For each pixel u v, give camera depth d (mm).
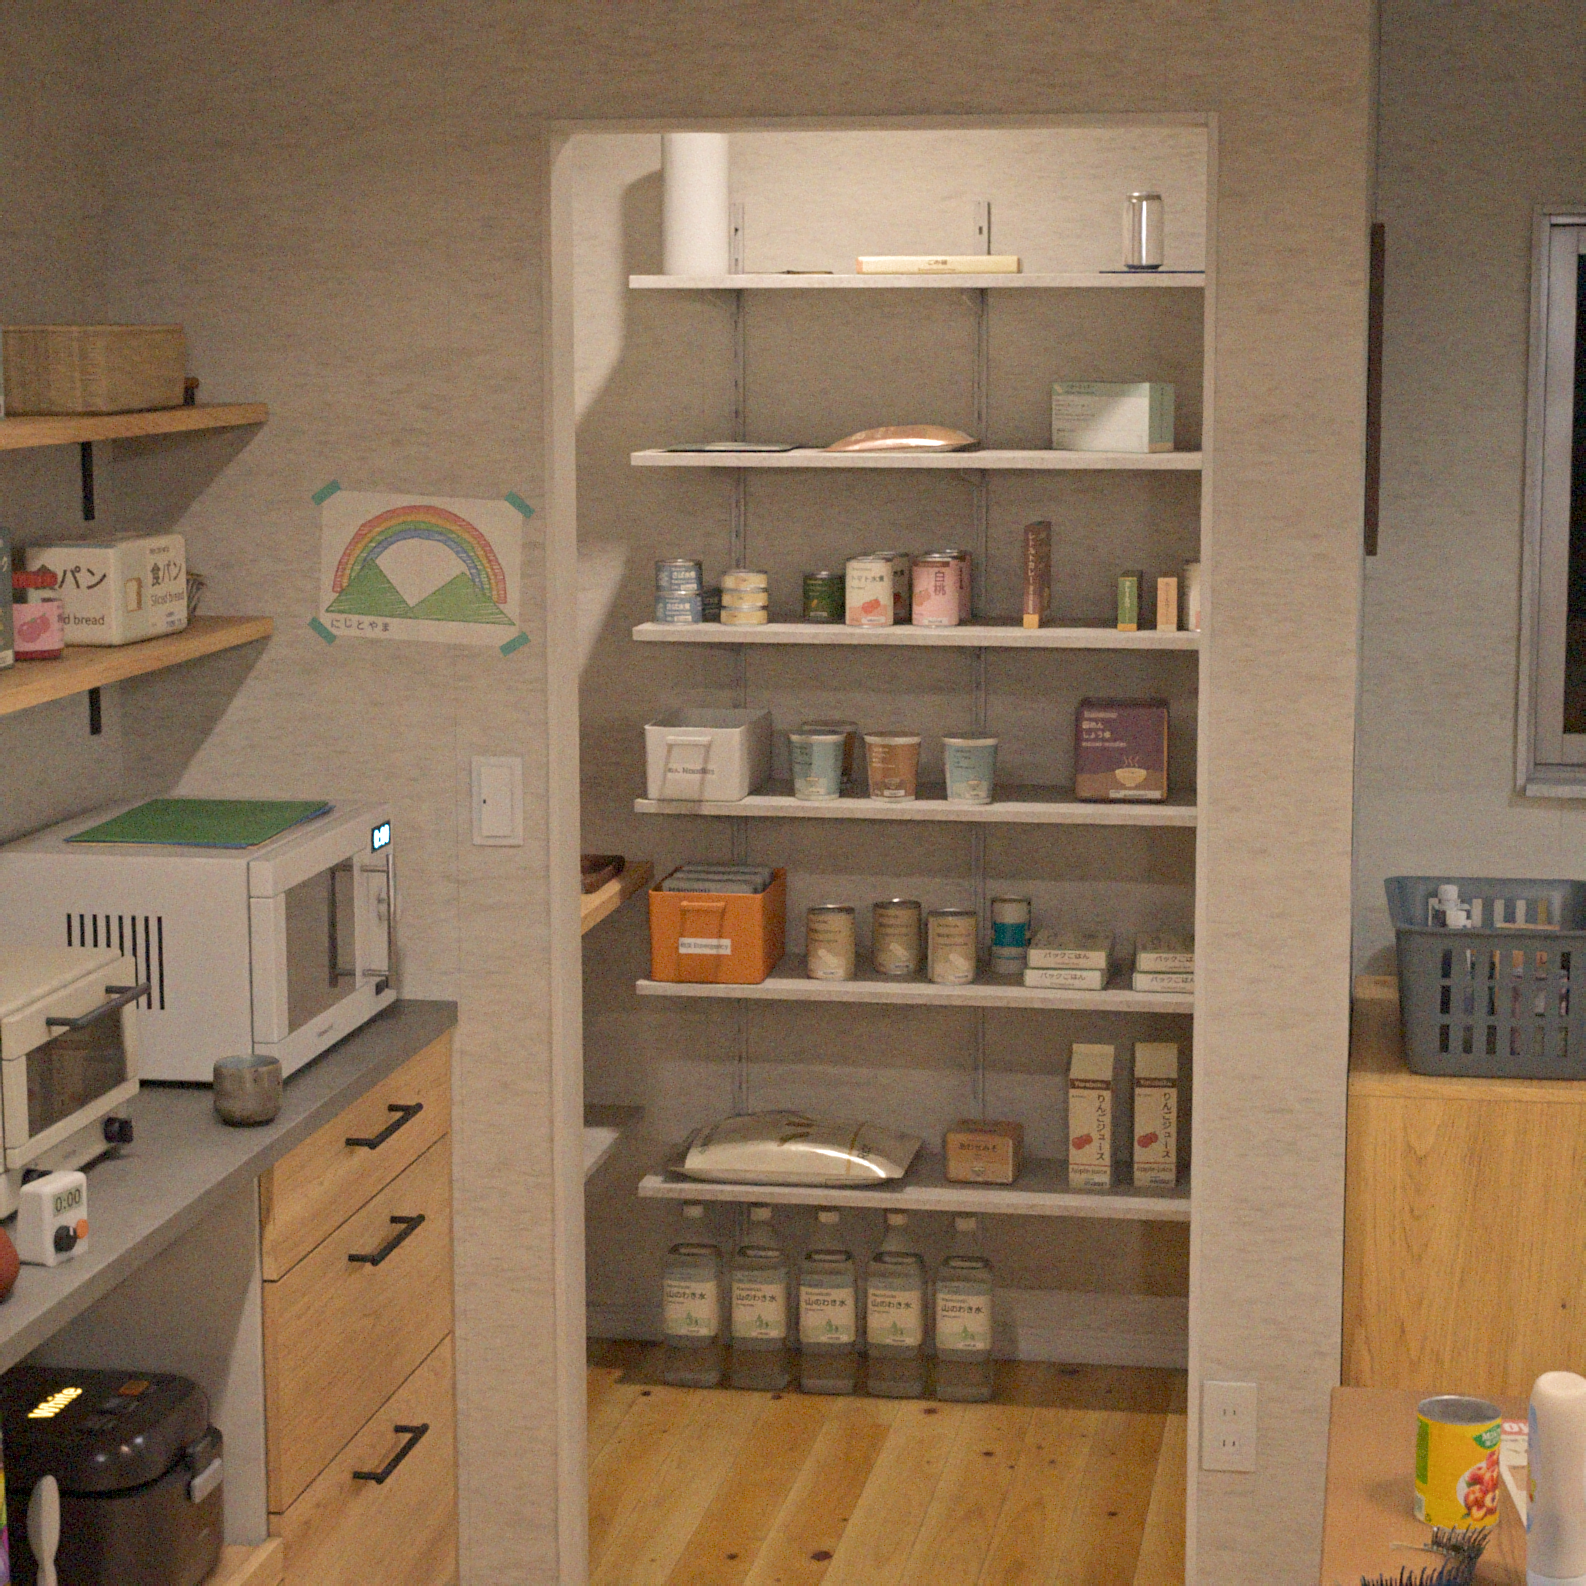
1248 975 4252
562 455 4348
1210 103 4105
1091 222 5433
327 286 4334
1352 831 4315
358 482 4365
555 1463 4513
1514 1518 3043
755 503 5597
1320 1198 4277
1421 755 5463
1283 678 4190
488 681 4372
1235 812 4225
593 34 4226
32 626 3839
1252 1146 4283
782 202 5517
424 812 4414
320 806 4222
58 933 3927
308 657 4411
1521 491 5375
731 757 5359
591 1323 5852
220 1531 3704
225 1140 3701
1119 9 4108
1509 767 5441
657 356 5591
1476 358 5358
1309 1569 4350
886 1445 5298
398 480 4355
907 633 5280
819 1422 5408
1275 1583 4361
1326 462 4143
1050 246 5451
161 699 4455
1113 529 5499
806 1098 5730
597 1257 5838
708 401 5586
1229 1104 4280
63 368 3859
